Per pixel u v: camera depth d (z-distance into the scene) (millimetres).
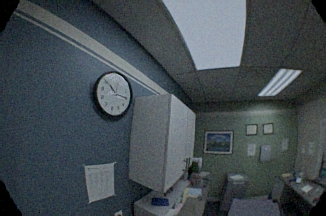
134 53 805
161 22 610
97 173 453
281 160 1164
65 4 182
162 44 853
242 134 1933
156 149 622
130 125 762
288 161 1011
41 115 225
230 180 1462
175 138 699
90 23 399
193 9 467
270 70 841
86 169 397
